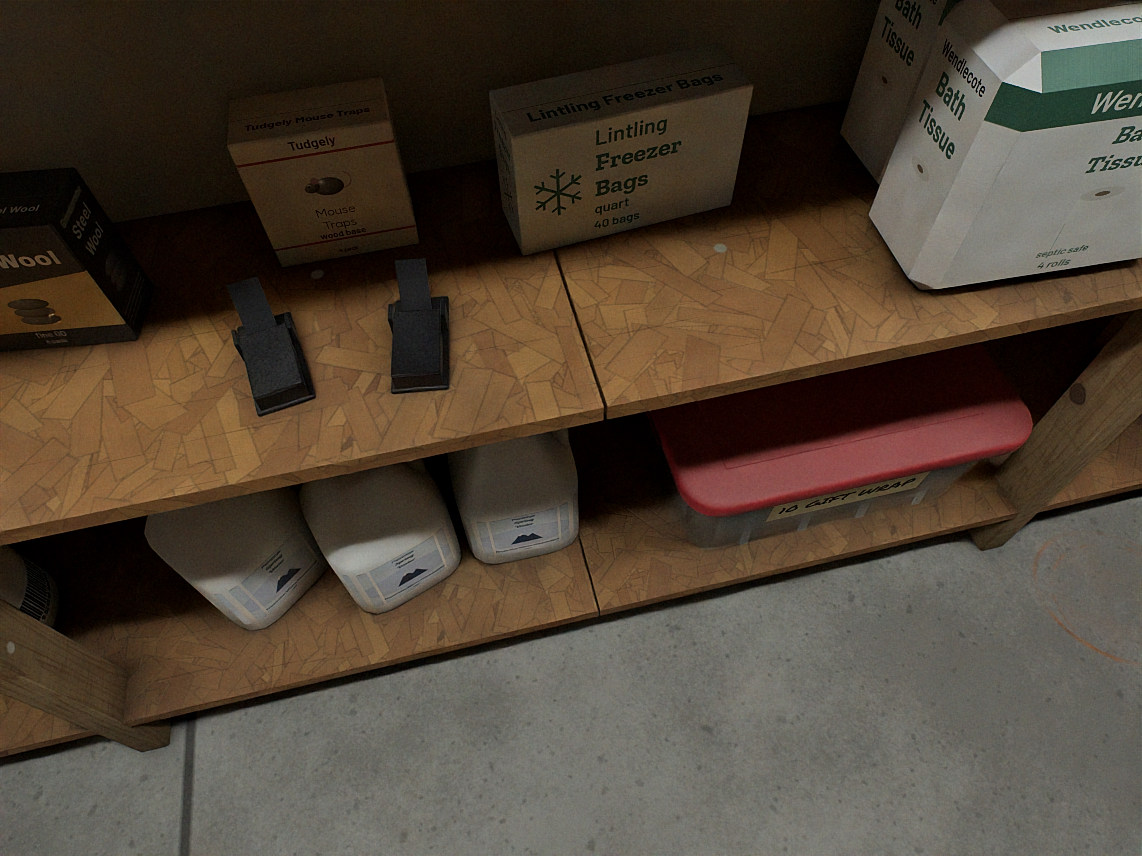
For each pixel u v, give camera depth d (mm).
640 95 597
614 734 960
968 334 607
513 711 980
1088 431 846
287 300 648
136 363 612
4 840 912
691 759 940
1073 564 1072
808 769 930
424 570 903
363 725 975
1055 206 554
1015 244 581
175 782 943
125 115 636
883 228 641
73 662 799
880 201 639
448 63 663
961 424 860
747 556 964
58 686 766
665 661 1011
